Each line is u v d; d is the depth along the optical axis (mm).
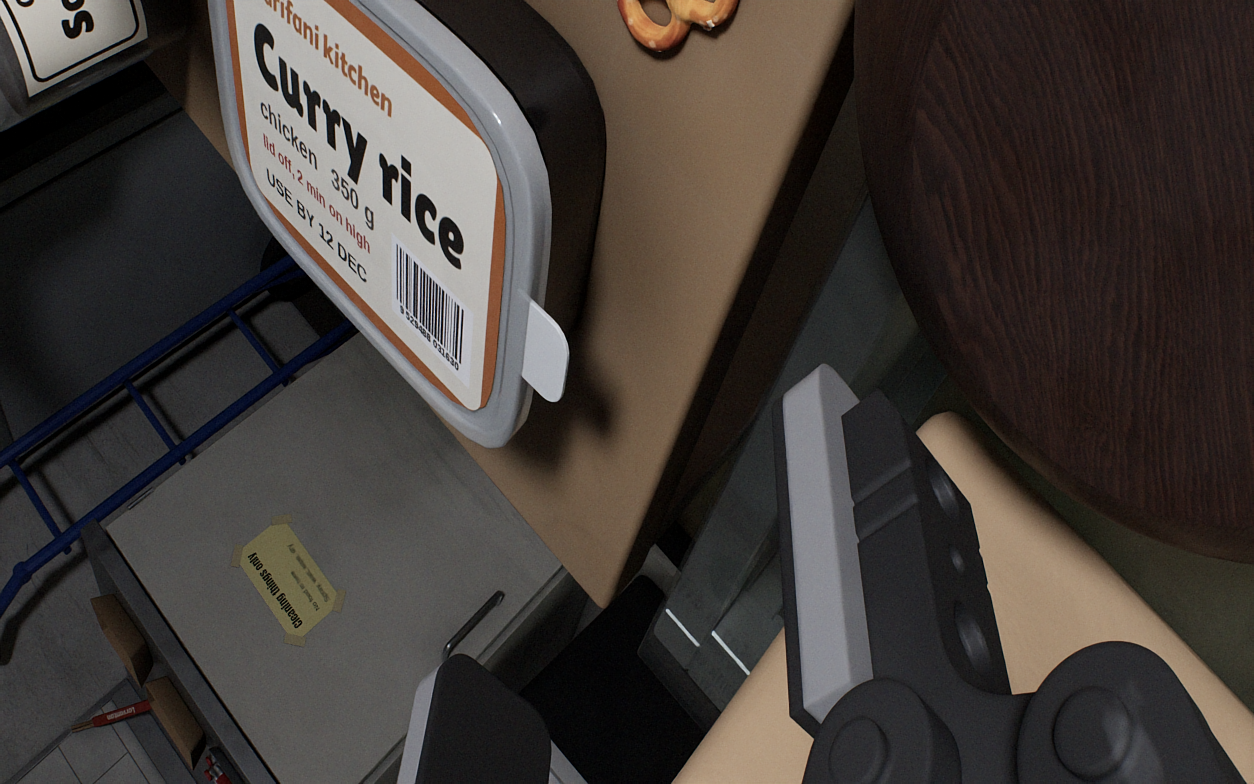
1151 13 149
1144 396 177
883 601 89
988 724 75
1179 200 158
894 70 191
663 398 355
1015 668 232
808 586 92
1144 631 247
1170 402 174
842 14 244
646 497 390
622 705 1730
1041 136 170
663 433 364
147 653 1570
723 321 321
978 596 95
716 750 204
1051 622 242
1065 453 193
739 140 282
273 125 367
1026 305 185
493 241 302
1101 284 173
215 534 1622
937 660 82
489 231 301
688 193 304
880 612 89
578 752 1660
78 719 1894
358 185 343
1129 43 153
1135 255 167
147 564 1565
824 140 293
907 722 75
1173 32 148
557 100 296
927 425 268
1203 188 154
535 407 416
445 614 1663
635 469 386
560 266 323
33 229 1781
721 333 326
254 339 2185
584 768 1648
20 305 1853
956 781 73
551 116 293
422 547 1712
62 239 1852
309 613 1600
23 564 1780
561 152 296
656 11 282
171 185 2015
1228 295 159
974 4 168
